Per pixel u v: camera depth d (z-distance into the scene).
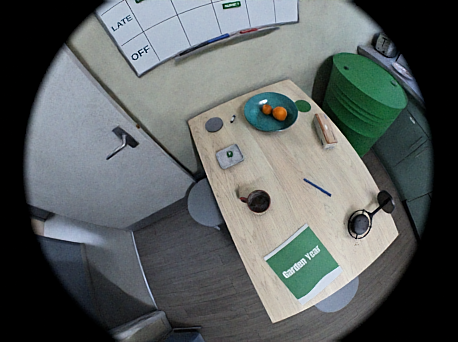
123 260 1.342
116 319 0.987
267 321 0.865
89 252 1.460
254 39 0.602
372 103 0.556
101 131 0.479
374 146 1.194
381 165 1.150
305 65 0.833
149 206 1.153
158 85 0.643
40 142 0.301
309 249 0.492
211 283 1.122
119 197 0.871
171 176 0.968
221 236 1.289
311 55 0.765
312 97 1.158
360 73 0.621
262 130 0.679
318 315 0.773
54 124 0.311
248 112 0.753
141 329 0.664
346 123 0.819
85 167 0.548
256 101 0.774
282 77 0.881
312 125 0.704
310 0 0.413
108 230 1.541
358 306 0.677
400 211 0.897
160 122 0.837
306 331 0.722
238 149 0.727
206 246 1.276
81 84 0.297
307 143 0.673
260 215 0.590
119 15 0.278
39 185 0.400
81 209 0.742
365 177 0.539
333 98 0.831
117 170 0.689
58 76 0.220
